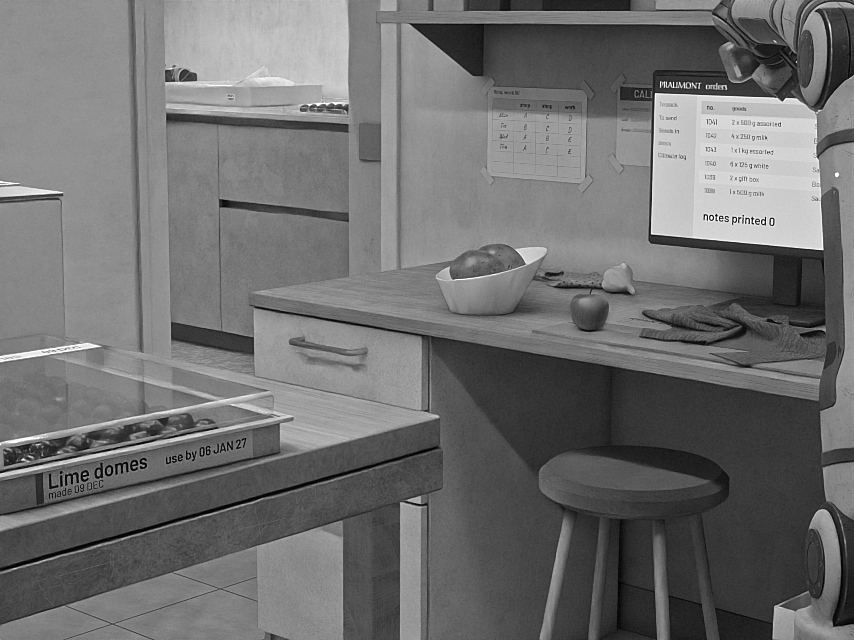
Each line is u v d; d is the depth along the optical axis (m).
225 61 7.602
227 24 7.561
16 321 1.660
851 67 1.933
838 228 1.926
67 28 4.180
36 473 1.205
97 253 4.330
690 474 2.851
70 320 4.295
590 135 3.391
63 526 1.206
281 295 3.151
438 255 3.708
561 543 2.885
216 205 6.301
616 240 3.382
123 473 1.267
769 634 3.257
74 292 4.294
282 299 3.122
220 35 7.602
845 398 1.879
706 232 3.025
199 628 3.488
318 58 7.205
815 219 2.892
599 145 3.379
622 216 3.364
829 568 1.865
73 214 4.262
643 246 3.340
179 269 6.493
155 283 4.539
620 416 3.357
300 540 3.189
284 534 1.374
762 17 2.263
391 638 1.530
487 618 3.145
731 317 2.735
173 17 7.802
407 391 2.952
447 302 2.975
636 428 3.334
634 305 3.060
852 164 1.923
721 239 3.009
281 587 3.244
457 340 2.846
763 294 3.171
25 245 1.655
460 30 3.482
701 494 2.779
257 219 6.159
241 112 6.116
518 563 3.197
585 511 2.788
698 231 3.035
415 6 3.269
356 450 1.430
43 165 4.179
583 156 3.408
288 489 1.377
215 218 6.314
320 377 3.095
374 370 2.999
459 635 3.087
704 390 3.216
